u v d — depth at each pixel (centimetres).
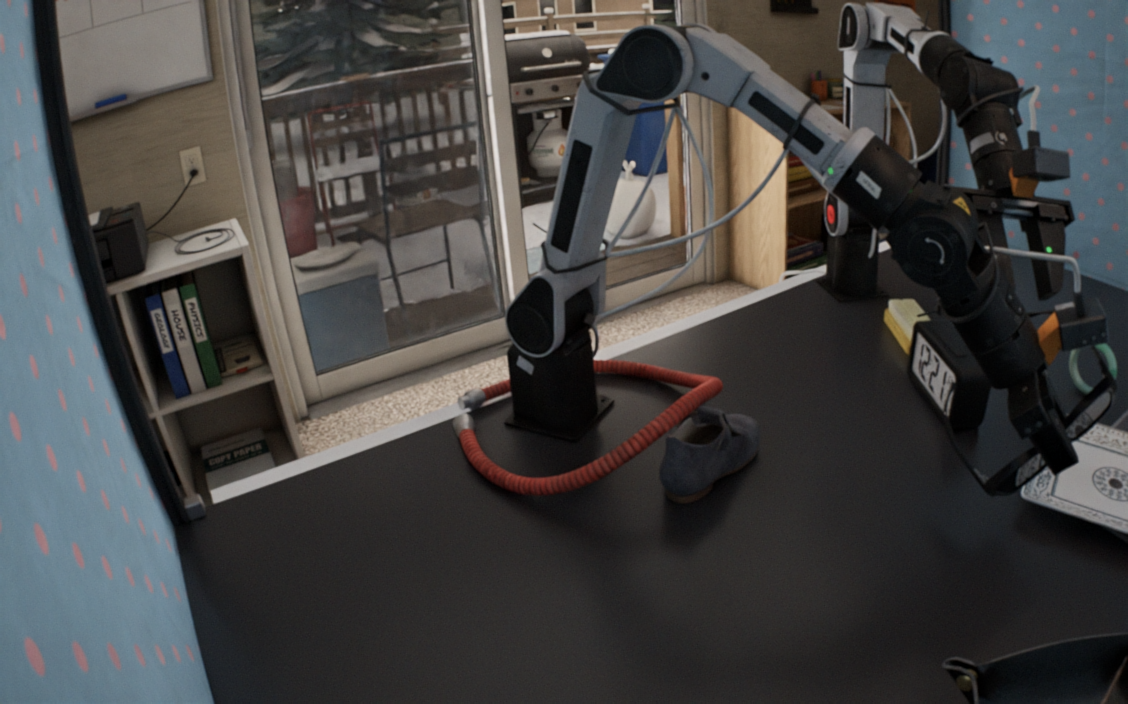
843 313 94.7
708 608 49.5
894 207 46.0
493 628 49.4
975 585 46.4
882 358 81.9
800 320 93.8
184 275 188.6
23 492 21.5
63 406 33.0
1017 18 96.1
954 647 41.4
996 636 41.2
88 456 35.6
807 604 48.3
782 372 81.2
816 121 47.8
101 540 31.6
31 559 19.7
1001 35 100.4
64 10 146.6
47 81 42.6
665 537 57.5
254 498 65.5
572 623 49.4
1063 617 40.8
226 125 189.4
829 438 68.0
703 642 46.4
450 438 74.2
